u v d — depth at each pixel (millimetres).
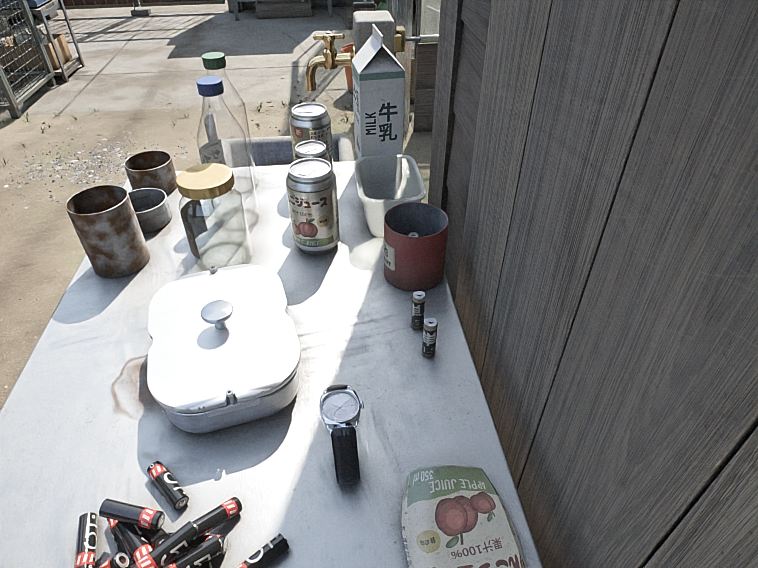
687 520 271
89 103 3078
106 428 501
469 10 850
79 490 451
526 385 500
